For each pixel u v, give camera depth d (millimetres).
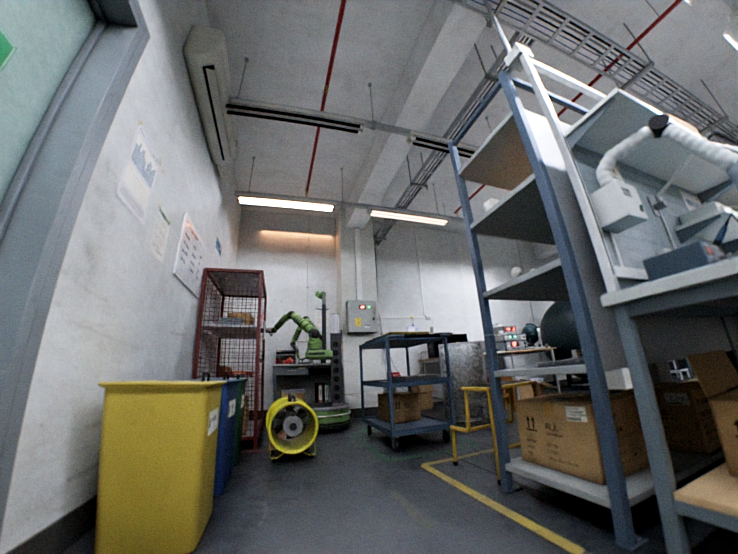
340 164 3683
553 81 2511
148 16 1126
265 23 1987
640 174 1192
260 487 1373
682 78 2373
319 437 2567
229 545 856
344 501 1203
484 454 1733
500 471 1202
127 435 835
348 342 4025
